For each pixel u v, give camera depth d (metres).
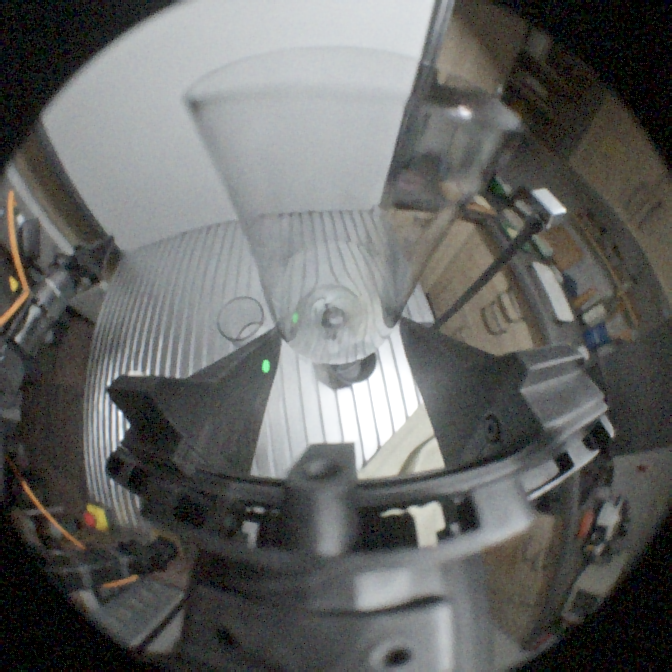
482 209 0.765
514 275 0.715
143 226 0.483
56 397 0.876
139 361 0.405
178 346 0.434
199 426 0.052
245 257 0.548
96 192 0.263
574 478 0.331
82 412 0.311
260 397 0.089
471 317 1.066
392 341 0.487
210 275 0.518
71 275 0.109
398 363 0.468
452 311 0.381
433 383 0.077
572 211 0.550
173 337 0.453
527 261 0.682
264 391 0.093
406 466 0.378
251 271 0.545
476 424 0.050
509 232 0.725
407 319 0.102
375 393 0.438
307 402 0.420
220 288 0.504
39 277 0.065
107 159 0.203
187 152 0.333
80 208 0.249
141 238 0.521
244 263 0.540
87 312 0.850
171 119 0.221
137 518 0.245
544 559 0.263
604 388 0.395
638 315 0.263
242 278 0.520
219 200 0.521
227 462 0.062
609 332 0.442
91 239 0.481
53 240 0.300
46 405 0.782
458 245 1.032
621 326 0.396
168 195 0.429
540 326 0.585
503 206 0.888
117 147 0.195
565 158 0.416
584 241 0.541
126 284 0.492
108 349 0.405
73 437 0.810
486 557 0.644
